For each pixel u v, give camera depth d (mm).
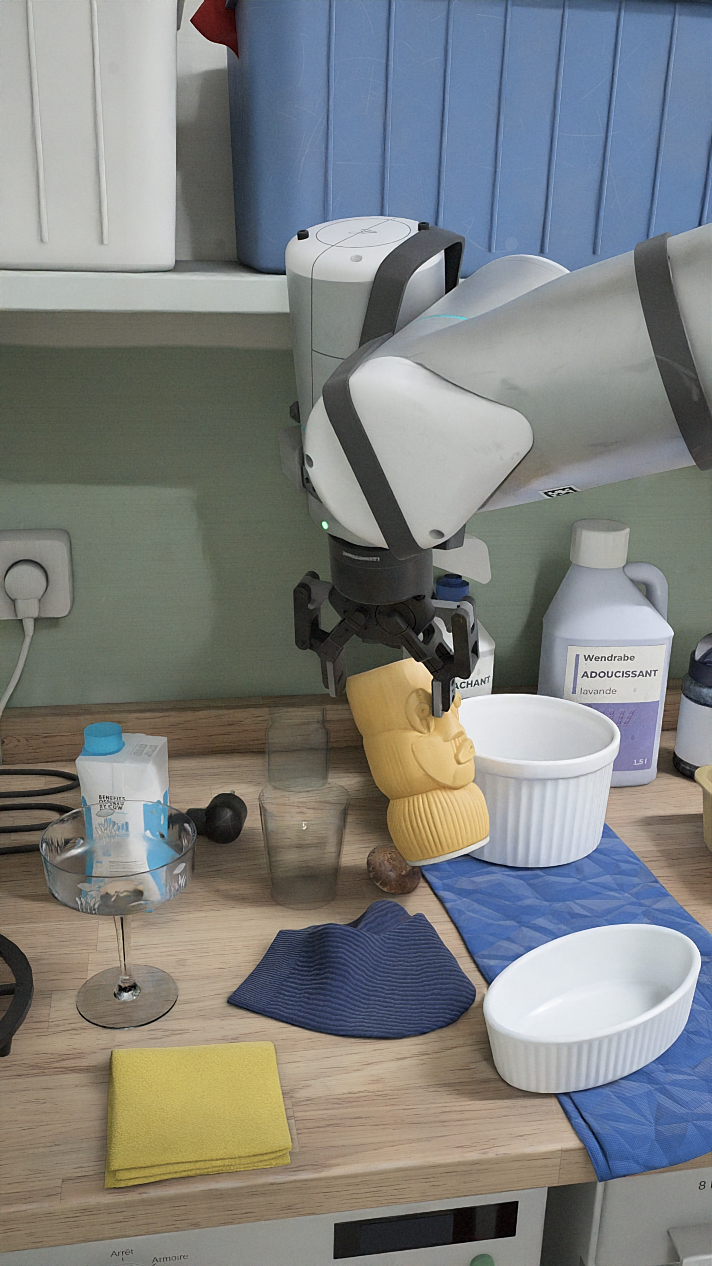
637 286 500
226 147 1061
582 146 815
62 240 781
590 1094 751
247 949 896
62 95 748
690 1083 764
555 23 782
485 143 804
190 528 1179
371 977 850
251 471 1170
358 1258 776
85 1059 775
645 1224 812
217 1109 726
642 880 1003
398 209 810
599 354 507
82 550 1166
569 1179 722
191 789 1147
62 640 1195
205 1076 750
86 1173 682
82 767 899
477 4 770
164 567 1188
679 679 1325
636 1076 769
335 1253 770
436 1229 778
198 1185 676
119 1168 677
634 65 801
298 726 1233
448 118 793
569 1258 869
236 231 1006
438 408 549
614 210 836
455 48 778
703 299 478
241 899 962
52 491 1141
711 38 803
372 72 774
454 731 898
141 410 1129
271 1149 691
